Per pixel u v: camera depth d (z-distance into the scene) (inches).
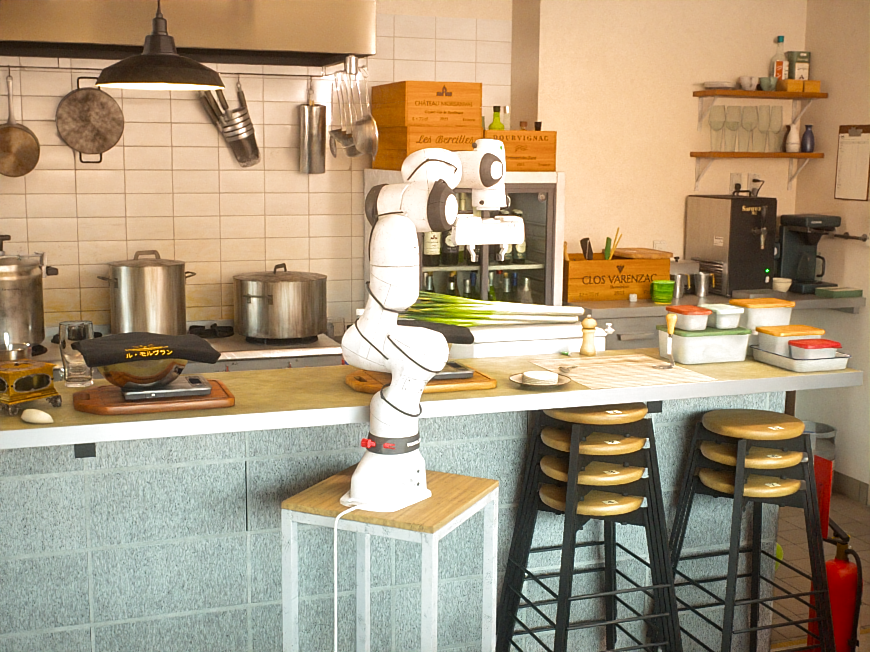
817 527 121.40
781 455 120.40
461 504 98.06
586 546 126.17
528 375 112.63
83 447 107.97
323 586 118.80
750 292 195.12
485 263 184.07
